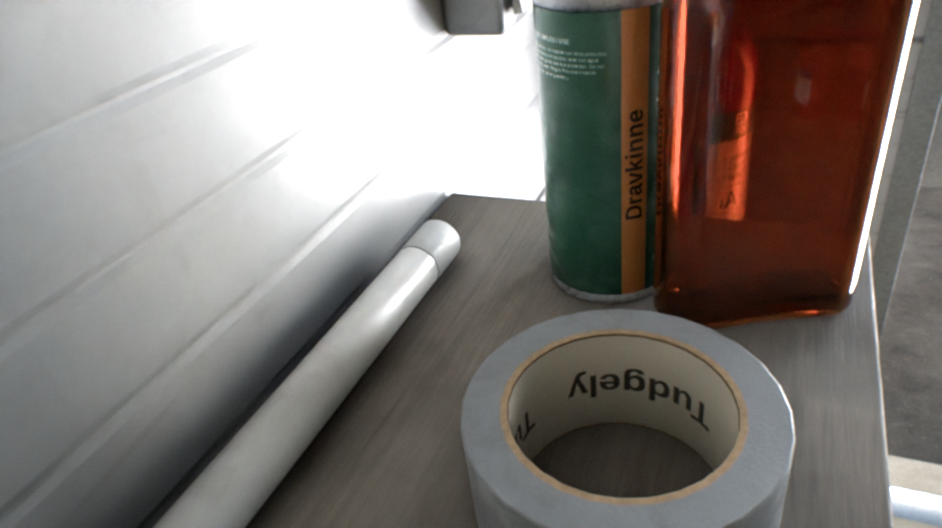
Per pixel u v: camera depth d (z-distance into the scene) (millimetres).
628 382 277
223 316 299
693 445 273
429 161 455
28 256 216
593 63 296
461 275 398
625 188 326
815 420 281
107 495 254
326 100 346
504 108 565
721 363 245
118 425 255
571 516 200
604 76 297
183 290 275
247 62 293
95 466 248
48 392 228
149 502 272
